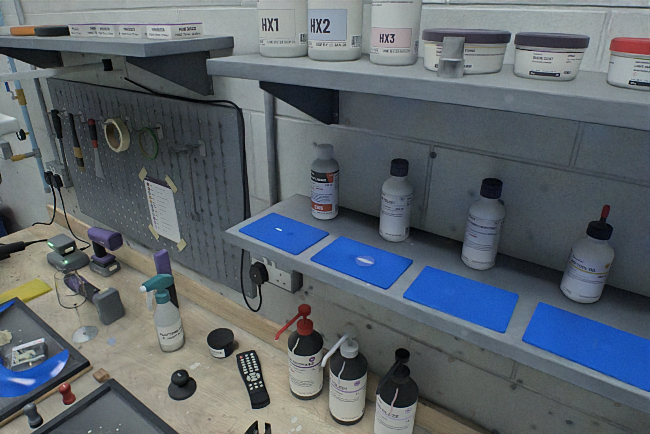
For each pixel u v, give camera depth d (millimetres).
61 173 1674
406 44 585
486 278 679
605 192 618
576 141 617
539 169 662
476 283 662
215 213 1182
